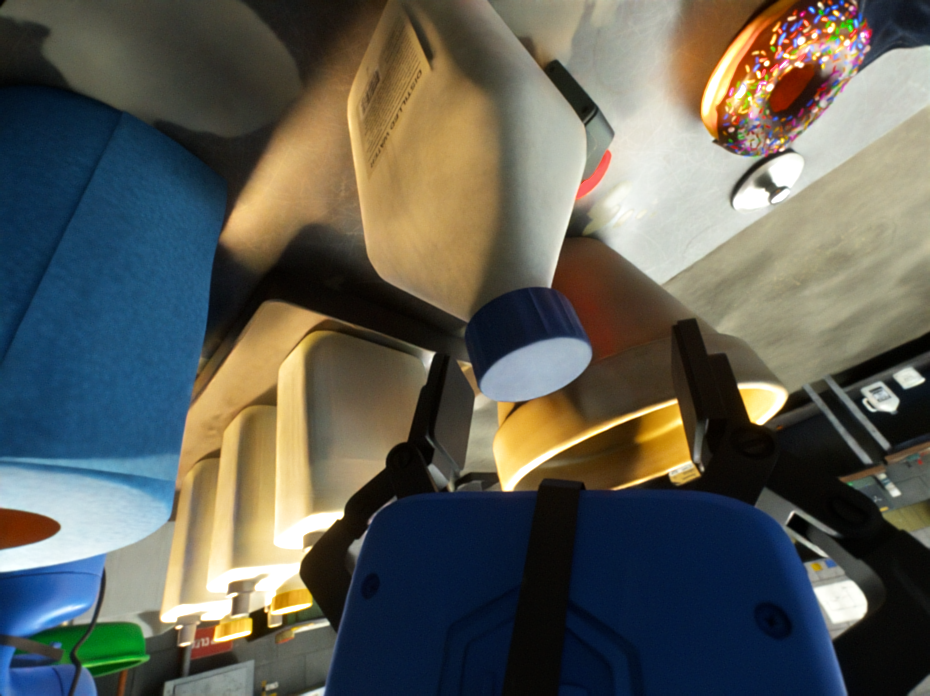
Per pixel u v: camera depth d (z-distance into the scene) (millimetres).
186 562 517
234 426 511
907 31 296
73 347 158
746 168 395
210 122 255
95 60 218
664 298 335
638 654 71
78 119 216
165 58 225
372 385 425
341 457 353
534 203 135
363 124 215
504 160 131
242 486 452
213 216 255
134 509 177
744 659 67
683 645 70
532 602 79
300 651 2865
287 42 232
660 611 74
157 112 244
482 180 134
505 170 131
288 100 255
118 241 193
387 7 221
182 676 2345
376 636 89
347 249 360
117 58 220
